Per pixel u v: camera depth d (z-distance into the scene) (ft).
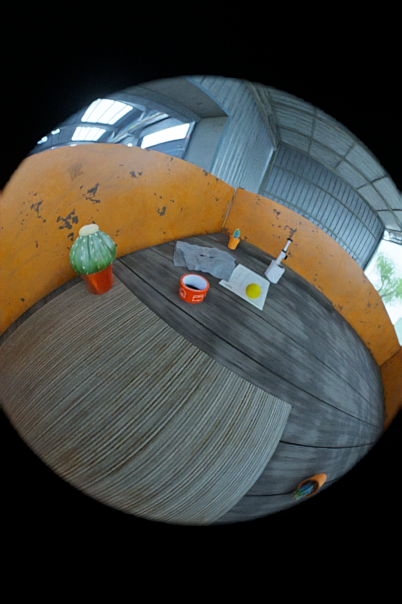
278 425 0.592
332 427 0.417
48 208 0.389
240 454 0.418
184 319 1.187
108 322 0.926
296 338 1.370
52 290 0.884
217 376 0.871
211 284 1.682
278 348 1.197
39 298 0.719
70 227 0.764
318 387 0.874
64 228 0.702
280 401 0.762
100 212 0.982
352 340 1.856
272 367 1.018
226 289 1.687
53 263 0.773
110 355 0.752
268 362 1.052
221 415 0.654
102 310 0.981
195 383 0.799
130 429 0.442
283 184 8.094
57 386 0.385
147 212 1.560
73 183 0.454
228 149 3.608
